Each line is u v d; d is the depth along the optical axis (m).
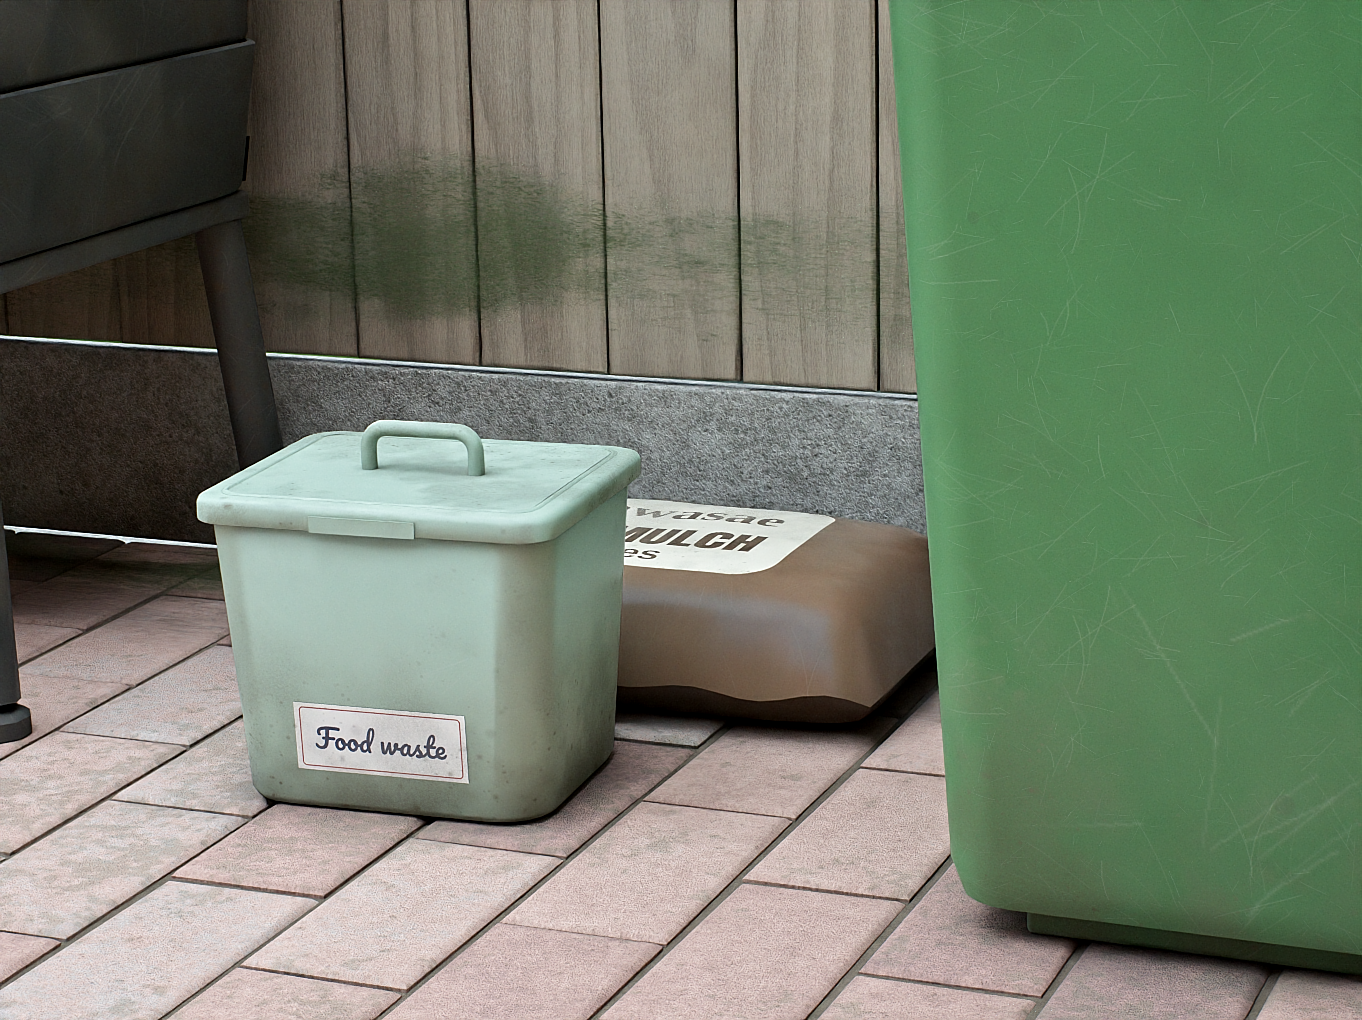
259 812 1.894
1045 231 1.520
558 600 1.823
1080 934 1.659
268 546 1.838
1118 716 1.587
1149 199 1.496
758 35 2.203
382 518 1.805
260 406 2.324
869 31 2.174
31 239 2.035
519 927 1.699
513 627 1.807
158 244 2.432
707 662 2.002
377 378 2.385
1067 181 1.508
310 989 1.623
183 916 1.728
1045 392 1.547
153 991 1.626
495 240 2.320
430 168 2.327
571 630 1.852
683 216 2.260
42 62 2.019
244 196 2.294
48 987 1.635
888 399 2.234
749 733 2.011
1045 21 1.487
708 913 1.724
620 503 1.913
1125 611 1.567
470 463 1.877
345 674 1.849
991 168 1.521
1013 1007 1.586
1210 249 1.492
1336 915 1.576
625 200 2.272
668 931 1.689
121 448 2.489
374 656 1.839
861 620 1.996
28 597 2.350
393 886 1.761
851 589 2.017
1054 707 1.599
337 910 1.727
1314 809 1.562
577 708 1.881
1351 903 1.571
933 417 1.580
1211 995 1.592
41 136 2.024
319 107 2.351
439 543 1.802
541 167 2.291
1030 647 1.593
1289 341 1.492
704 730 2.013
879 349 2.236
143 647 2.221
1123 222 1.504
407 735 1.848
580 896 1.741
